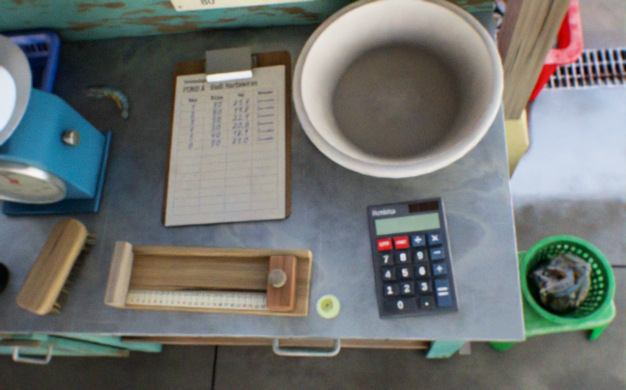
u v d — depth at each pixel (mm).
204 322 852
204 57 1026
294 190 906
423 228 825
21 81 763
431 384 1536
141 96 1017
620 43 1807
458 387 1523
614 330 1513
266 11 987
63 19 1026
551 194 1670
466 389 1518
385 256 819
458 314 799
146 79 1029
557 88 1786
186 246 868
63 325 885
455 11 889
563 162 1698
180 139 965
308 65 903
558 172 1690
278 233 884
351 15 924
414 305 795
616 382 1469
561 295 1261
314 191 900
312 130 853
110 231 931
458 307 790
